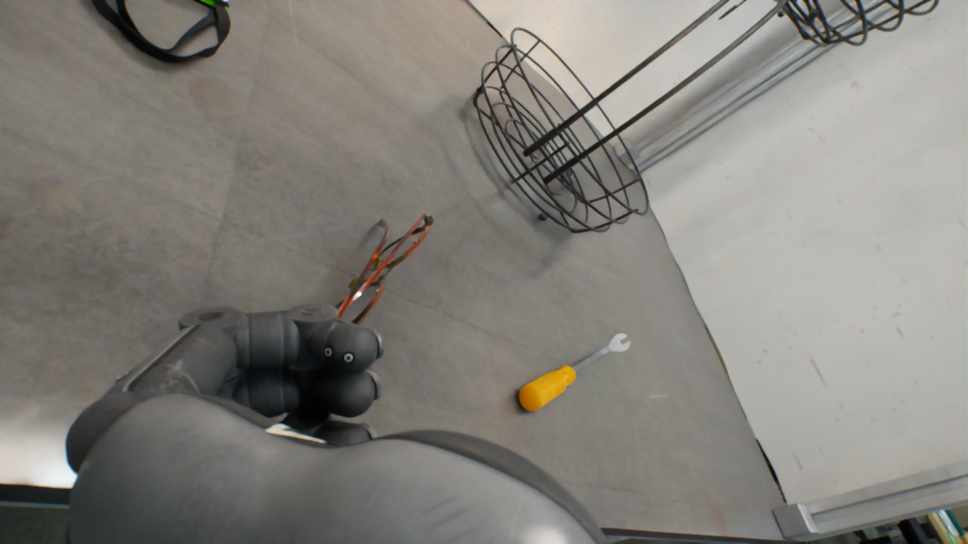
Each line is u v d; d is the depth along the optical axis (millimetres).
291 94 389
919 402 731
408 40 609
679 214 1103
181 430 92
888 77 919
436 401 336
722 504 598
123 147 263
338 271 331
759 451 814
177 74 315
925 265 787
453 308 403
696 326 917
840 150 919
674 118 1159
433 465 75
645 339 689
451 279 421
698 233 1041
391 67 538
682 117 1128
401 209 419
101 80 273
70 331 204
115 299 223
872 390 764
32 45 254
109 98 271
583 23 936
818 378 811
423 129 520
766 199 975
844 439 776
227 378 145
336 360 151
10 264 201
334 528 71
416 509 70
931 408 723
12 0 258
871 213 850
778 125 1015
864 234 850
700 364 817
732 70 1076
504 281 485
